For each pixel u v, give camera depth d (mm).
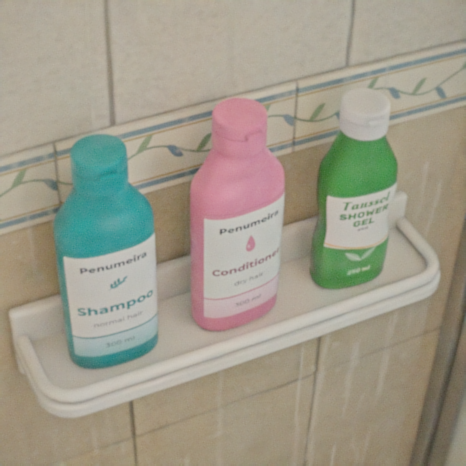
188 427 1100
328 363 1137
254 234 860
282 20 831
